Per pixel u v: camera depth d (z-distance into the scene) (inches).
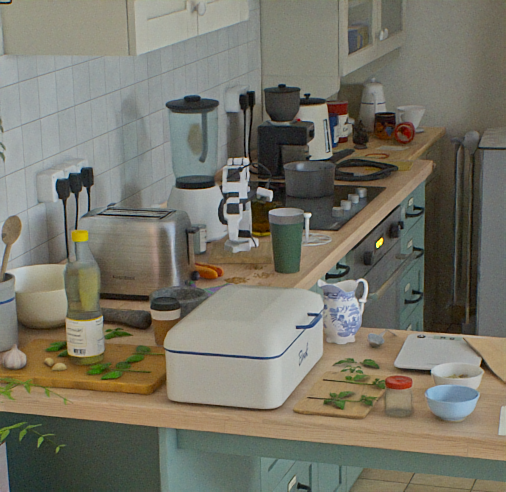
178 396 112.27
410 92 241.59
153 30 134.12
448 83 239.21
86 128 152.40
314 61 203.02
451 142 223.59
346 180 188.74
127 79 161.37
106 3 130.22
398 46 232.15
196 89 181.72
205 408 111.62
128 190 164.20
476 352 120.49
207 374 110.96
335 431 108.09
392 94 242.62
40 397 115.04
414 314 202.17
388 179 189.75
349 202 172.21
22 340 128.69
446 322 252.11
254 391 110.26
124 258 138.25
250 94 194.16
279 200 178.33
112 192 160.07
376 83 234.89
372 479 189.29
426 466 109.73
